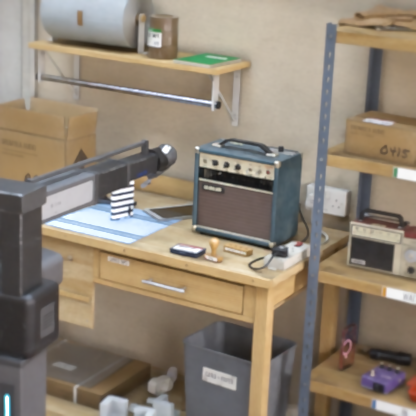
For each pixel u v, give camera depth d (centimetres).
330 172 402.4
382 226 365.3
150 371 443.6
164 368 459.3
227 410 386.6
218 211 386.2
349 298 403.9
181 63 396.7
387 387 369.7
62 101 455.4
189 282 370.8
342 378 381.1
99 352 450.9
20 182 282.3
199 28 416.2
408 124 351.8
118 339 468.0
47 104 434.0
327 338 408.2
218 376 384.6
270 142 411.9
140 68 433.1
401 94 382.6
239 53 410.2
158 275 376.5
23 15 454.4
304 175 407.9
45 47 423.9
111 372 433.7
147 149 363.1
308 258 372.8
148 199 429.4
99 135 449.8
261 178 374.7
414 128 346.8
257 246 382.2
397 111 384.7
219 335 408.9
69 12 415.1
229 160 379.8
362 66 387.4
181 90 426.0
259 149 385.1
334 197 399.1
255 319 360.8
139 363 442.6
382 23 349.5
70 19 415.6
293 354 390.9
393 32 348.0
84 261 391.6
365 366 391.1
